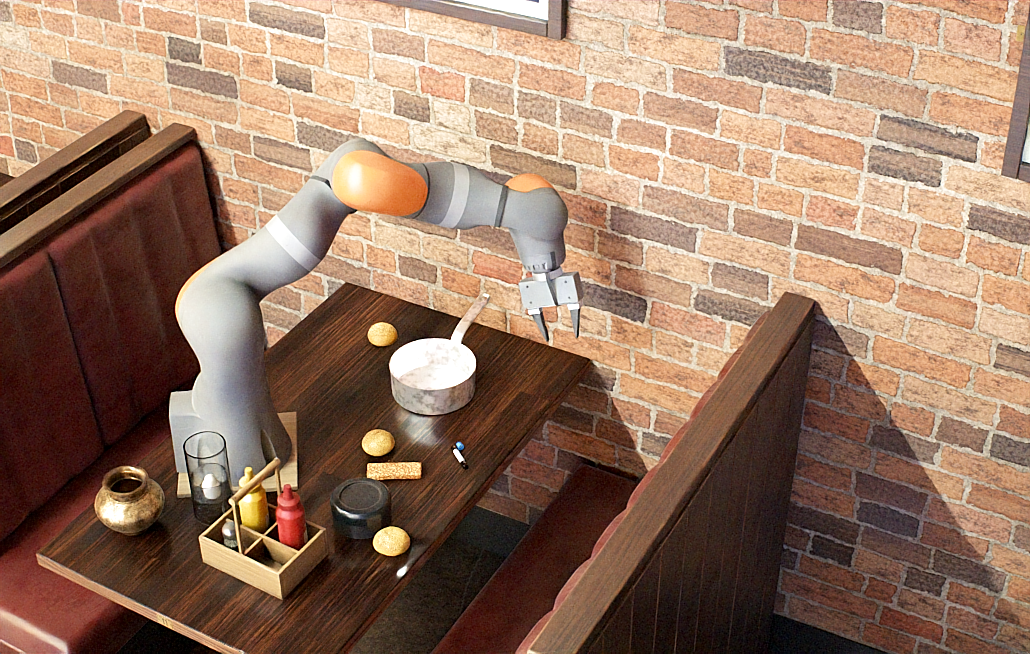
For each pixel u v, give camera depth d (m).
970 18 2.760
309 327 3.768
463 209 3.150
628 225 3.406
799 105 3.039
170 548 3.093
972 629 3.478
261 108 3.795
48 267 3.511
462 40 3.380
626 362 3.609
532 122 3.397
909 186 3.002
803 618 3.733
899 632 3.597
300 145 3.791
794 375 3.227
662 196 3.320
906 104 2.916
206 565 3.052
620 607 2.526
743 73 3.067
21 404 3.501
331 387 3.560
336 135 3.713
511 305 3.702
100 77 4.041
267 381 3.235
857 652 3.691
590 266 3.519
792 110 3.053
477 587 4.075
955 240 3.008
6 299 3.405
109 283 3.720
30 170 3.758
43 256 3.502
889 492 3.405
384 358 3.657
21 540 3.547
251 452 3.228
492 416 3.466
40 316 3.511
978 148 2.883
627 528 2.642
